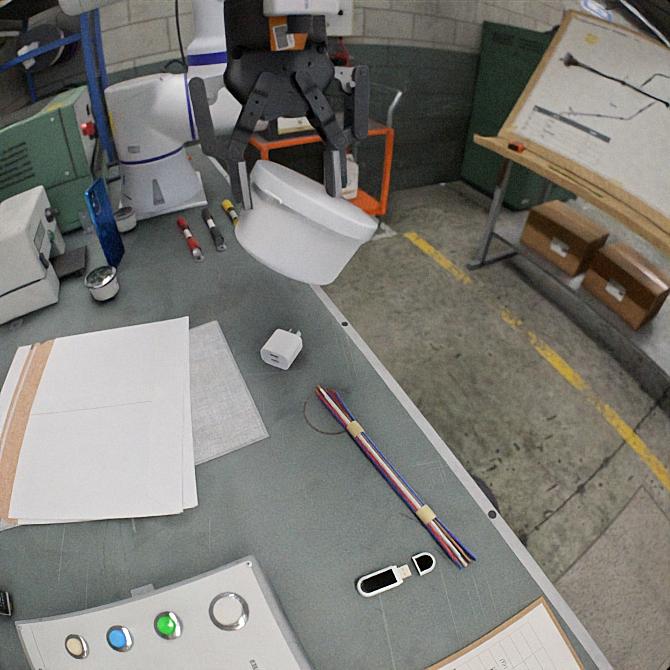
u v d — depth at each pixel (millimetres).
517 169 2597
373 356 505
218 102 697
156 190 784
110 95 620
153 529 335
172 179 779
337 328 543
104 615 223
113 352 493
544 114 1539
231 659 214
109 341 508
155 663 203
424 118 2629
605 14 2446
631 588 907
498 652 249
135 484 361
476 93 2626
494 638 259
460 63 2410
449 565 317
